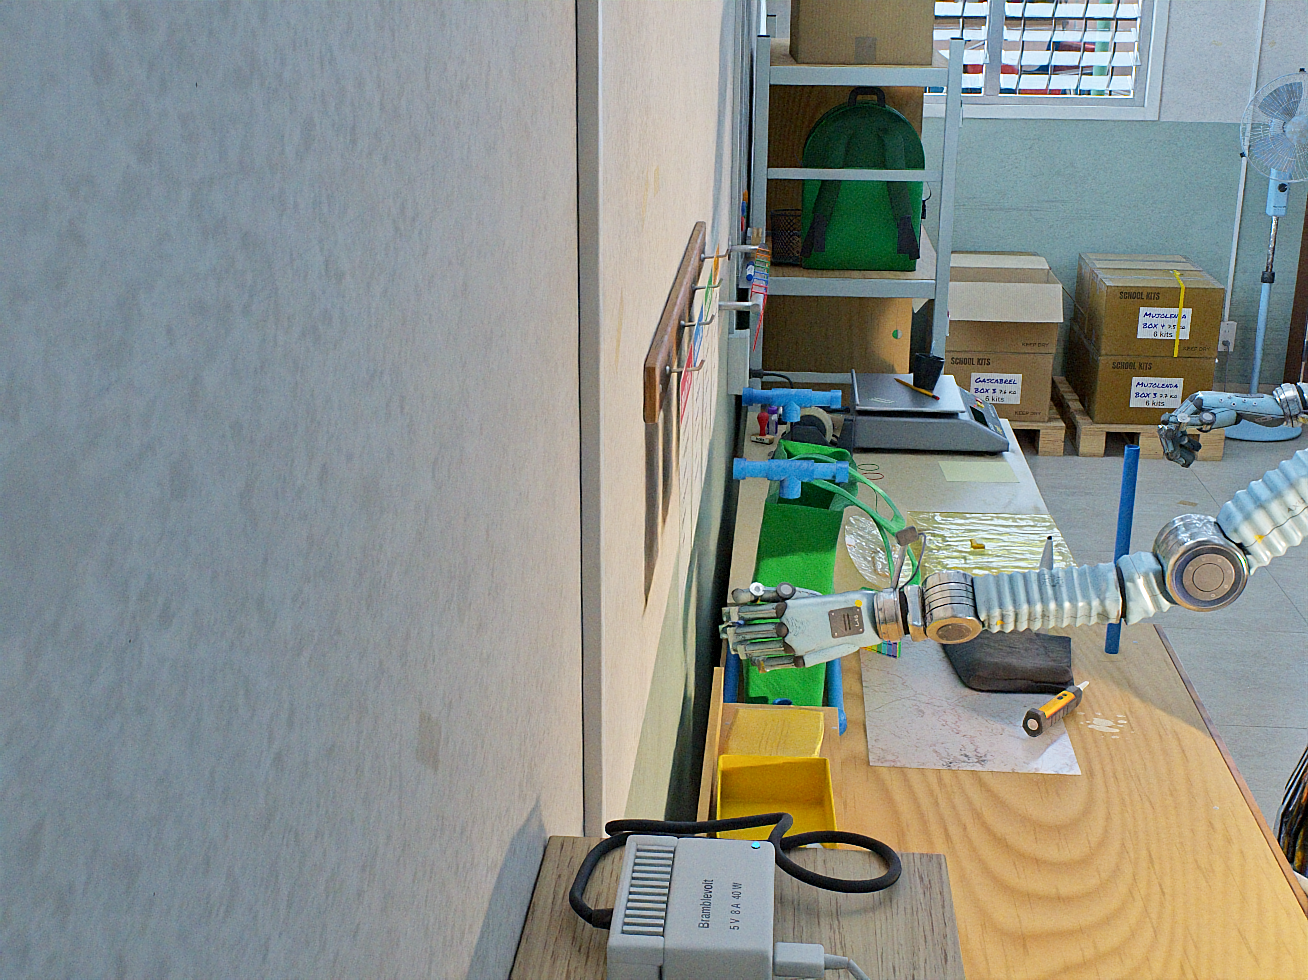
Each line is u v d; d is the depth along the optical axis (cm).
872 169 372.8
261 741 35.8
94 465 26.6
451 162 53.9
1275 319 660.7
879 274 376.5
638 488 129.1
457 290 55.6
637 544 129.8
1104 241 656.2
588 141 85.2
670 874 73.8
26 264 24.0
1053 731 224.7
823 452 244.4
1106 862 192.8
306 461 38.5
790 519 216.5
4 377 23.4
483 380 60.9
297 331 37.5
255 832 35.6
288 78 36.2
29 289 24.1
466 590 58.9
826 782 182.2
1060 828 200.2
